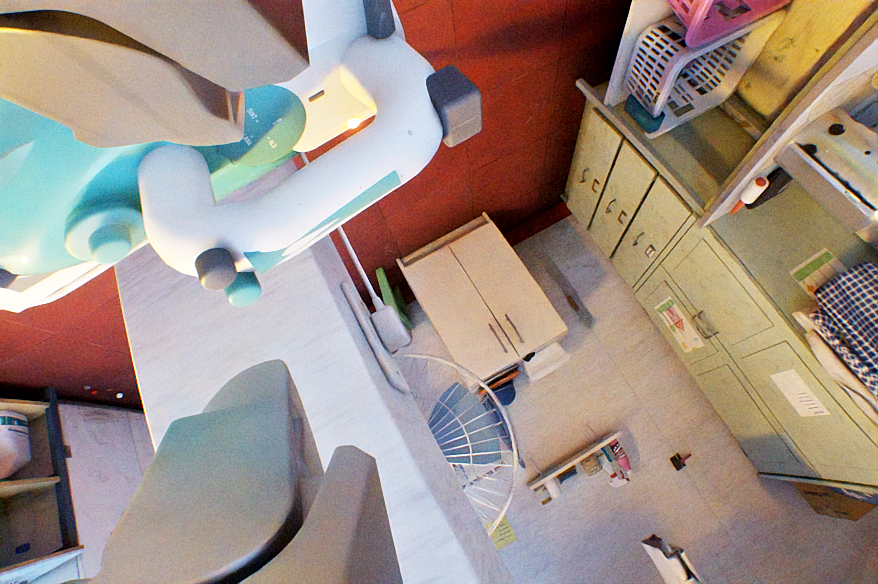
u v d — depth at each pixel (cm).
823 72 83.3
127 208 17.6
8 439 141.7
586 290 248.9
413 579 26.5
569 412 226.7
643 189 175.5
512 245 264.7
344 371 32.1
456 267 220.1
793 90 136.8
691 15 106.9
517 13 126.0
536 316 206.1
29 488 139.3
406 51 17.5
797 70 132.3
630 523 202.8
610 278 249.6
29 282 26.5
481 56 135.7
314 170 15.8
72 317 138.3
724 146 161.2
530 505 212.8
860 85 92.1
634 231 200.0
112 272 132.1
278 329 34.0
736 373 175.3
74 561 141.3
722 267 152.2
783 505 194.7
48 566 133.1
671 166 160.8
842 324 113.2
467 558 26.8
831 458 142.4
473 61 136.1
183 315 35.6
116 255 17.9
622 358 232.7
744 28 117.8
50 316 132.4
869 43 72.3
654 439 215.6
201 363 33.8
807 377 135.5
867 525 187.2
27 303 28.1
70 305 133.3
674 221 166.9
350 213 16.7
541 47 144.2
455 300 214.0
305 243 16.6
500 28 128.5
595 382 230.3
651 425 218.3
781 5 116.3
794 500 194.8
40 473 155.1
